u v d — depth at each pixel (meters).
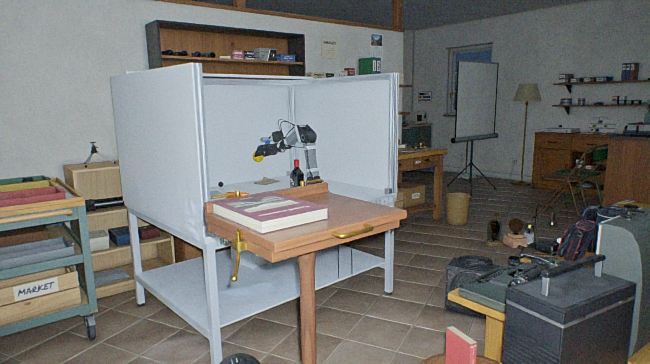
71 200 2.318
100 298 3.007
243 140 3.292
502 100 7.071
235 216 1.049
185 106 1.926
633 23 5.584
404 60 8.197
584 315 1.141
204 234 1.969
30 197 2.230
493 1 5.950
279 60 3.872
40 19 2.865
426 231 4.410
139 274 2.811
